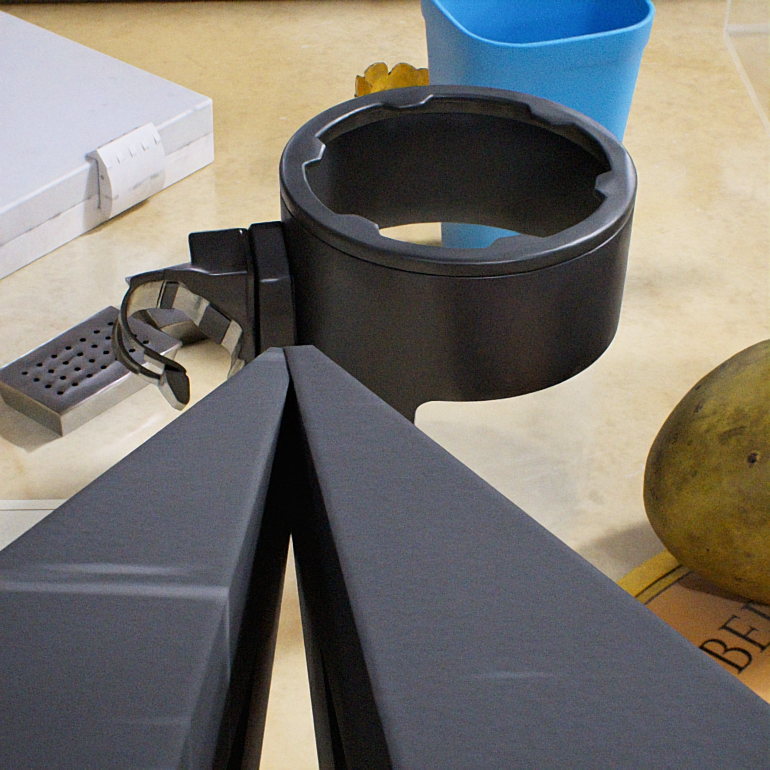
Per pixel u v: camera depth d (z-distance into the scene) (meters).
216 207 0.745
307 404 0.106
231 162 0.771
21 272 0.708
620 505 0.614
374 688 0.079
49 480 0.618
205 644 0.082
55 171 0.713
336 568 0.091
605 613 0.084
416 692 0.079
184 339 0.674
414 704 0.078
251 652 0.100
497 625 0.083
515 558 0.089
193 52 0.841
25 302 0.694
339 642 0.092
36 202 0.703
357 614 0.085
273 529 0.106
